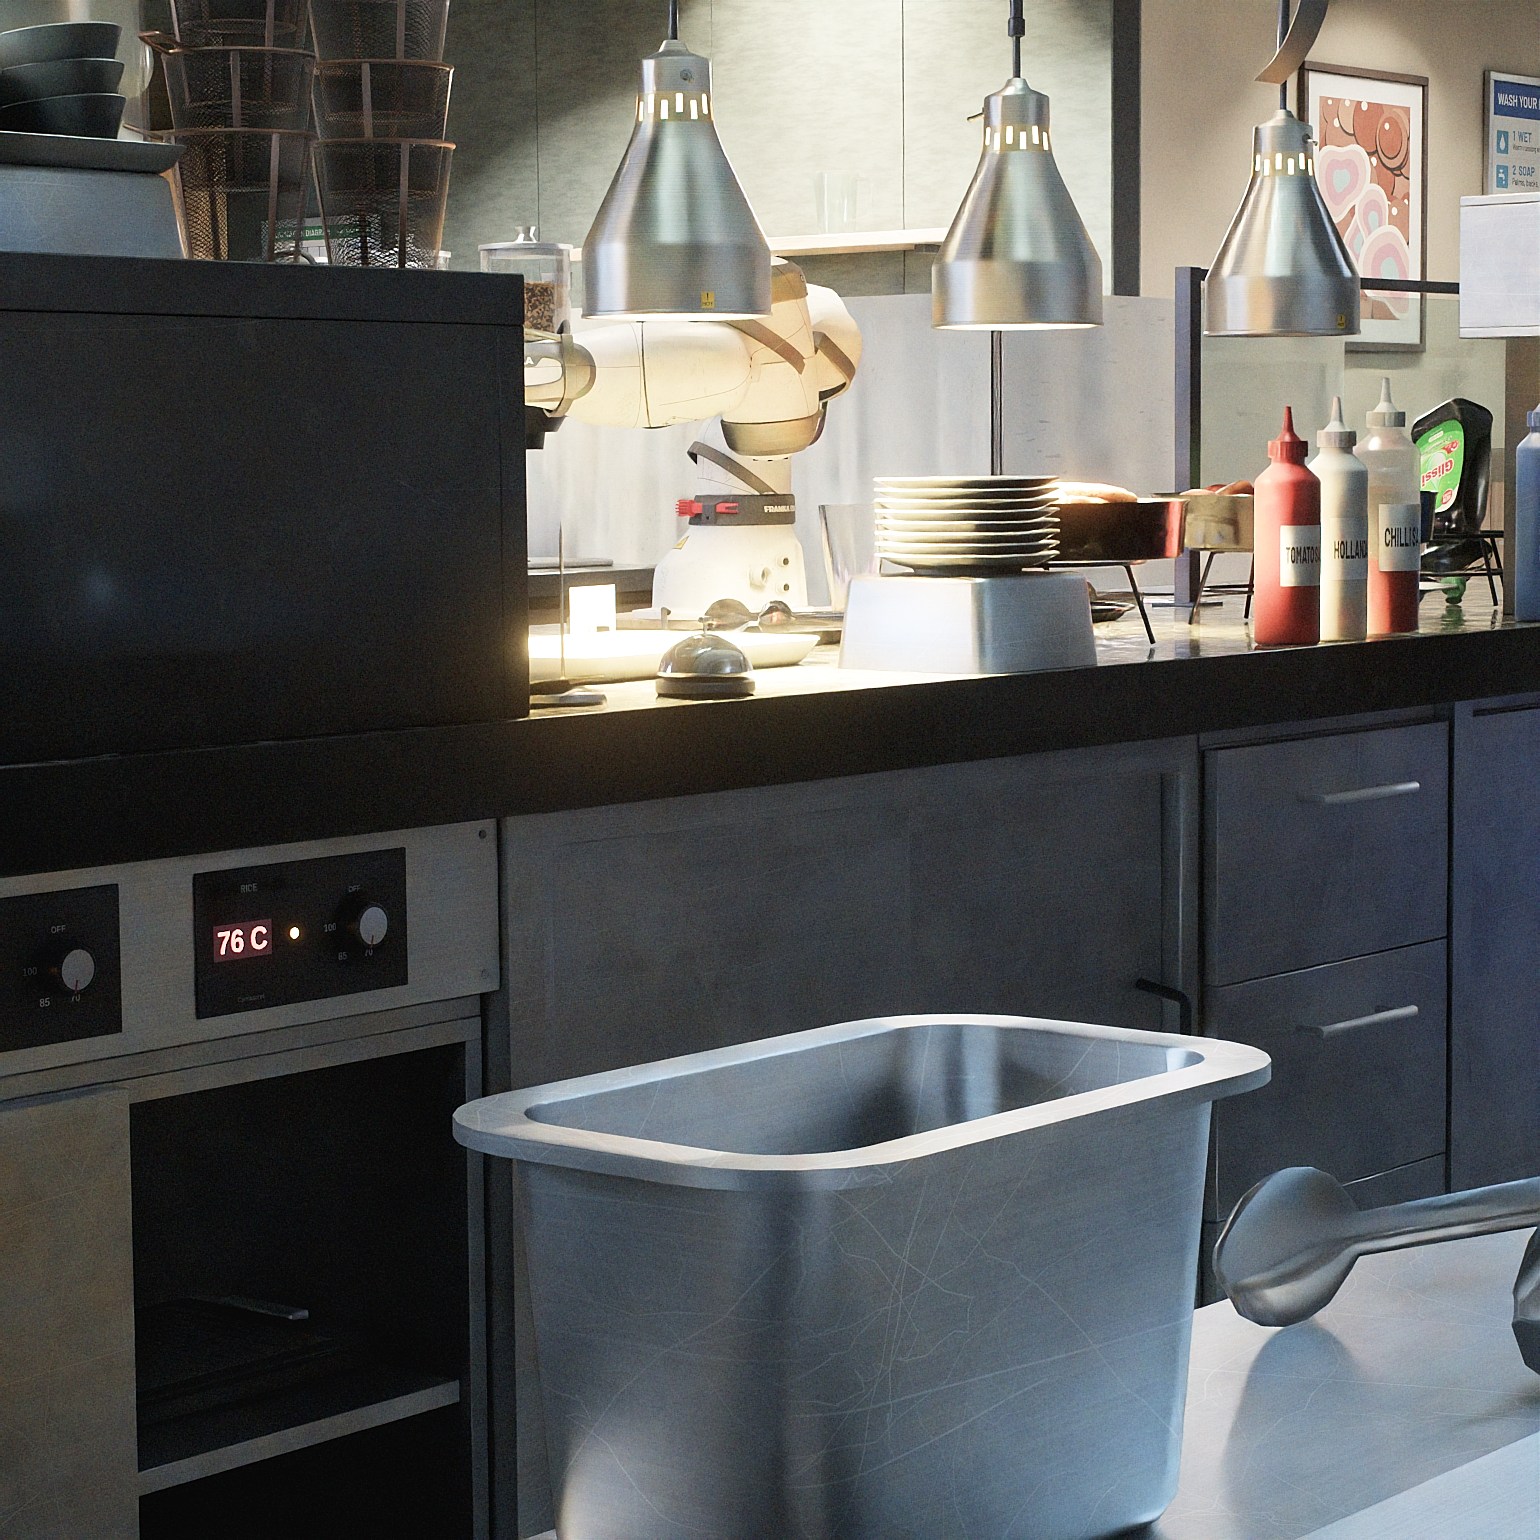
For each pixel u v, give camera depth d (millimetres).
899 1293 689
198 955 2606
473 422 2786
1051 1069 809
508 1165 2864
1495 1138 4102
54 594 2484
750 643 3392
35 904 2490
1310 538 3705
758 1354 677
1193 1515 783
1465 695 3950
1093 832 3532
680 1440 690
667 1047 3037
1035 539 3374
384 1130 2920
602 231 3297
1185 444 4609
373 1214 2936
